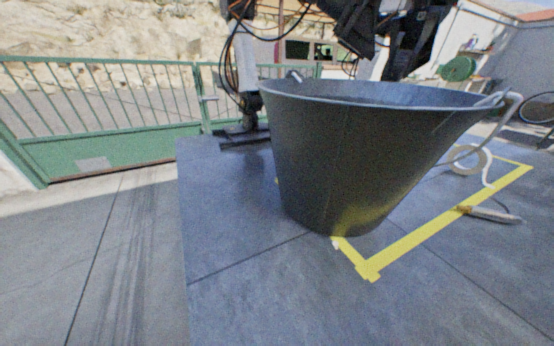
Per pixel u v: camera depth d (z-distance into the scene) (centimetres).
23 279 93.0
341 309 22.4
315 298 23.4
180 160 53.8
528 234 33.7
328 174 22.5
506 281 26.1
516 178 51.1
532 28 397.3
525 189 46.5
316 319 21.5
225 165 52.1
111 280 93.9
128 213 134.4
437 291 24.6
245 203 38.5
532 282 26.1
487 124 386.4
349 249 29.7
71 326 77.9
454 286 25.2
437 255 29.3
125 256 105.4
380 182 21.7
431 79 273.3
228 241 30.3
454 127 17.0
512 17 369.8
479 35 347.8
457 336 20.5
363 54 35.8
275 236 31.5
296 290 24.1
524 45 411.2
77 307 83.8
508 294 24.6
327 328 20.8
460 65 311.2
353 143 18.6
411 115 15.2
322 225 30.2
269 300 23.0
